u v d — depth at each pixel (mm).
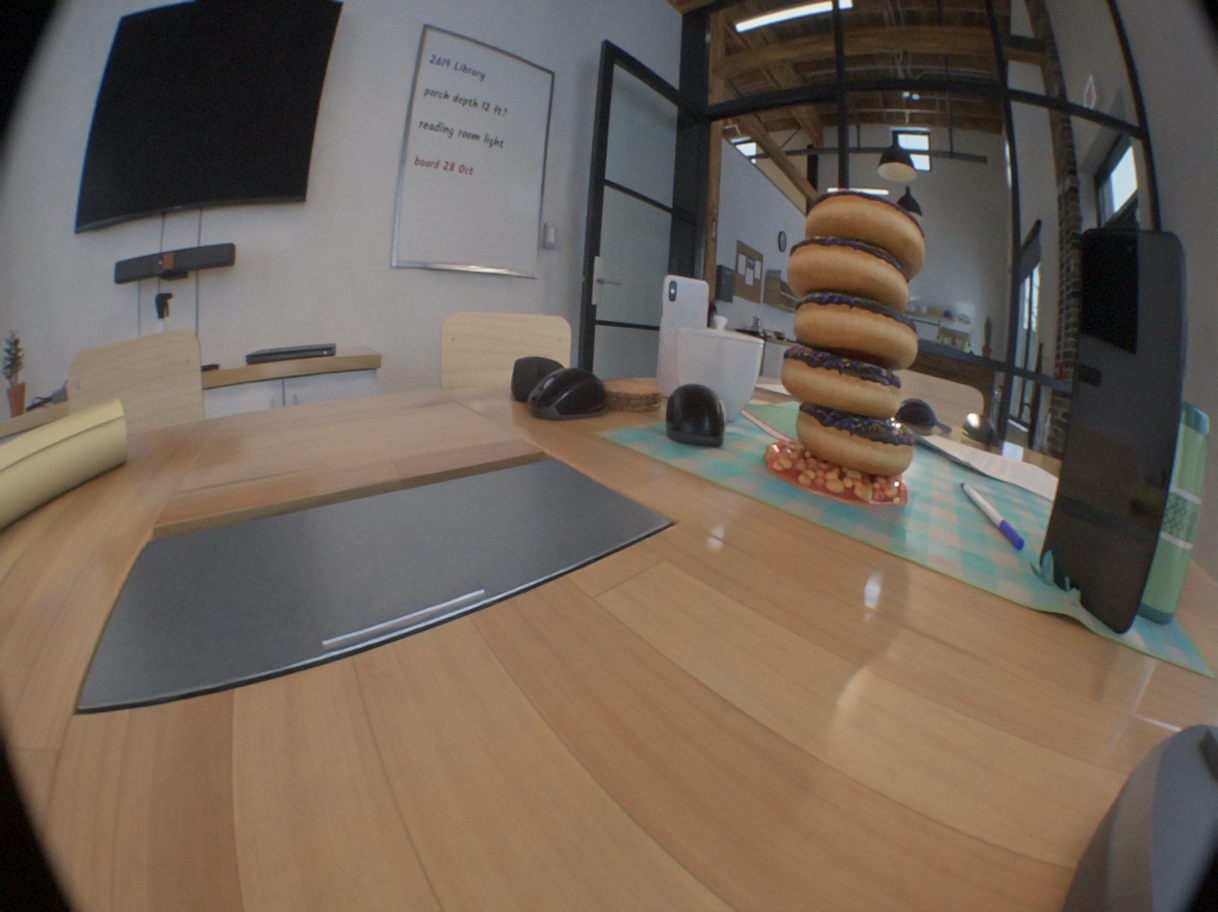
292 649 83
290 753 56
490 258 1787
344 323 1345
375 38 1087
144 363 363
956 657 103
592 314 1962
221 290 900
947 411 1154
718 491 247
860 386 238
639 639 121
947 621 123
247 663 70
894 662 107
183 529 111
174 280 717
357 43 1037
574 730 87
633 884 54
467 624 115
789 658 114
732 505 228
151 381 385
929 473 329
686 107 2163
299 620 94
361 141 1204
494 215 1749
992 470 366
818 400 260
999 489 296
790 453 296
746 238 5157
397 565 136
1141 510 70
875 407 240
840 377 244
